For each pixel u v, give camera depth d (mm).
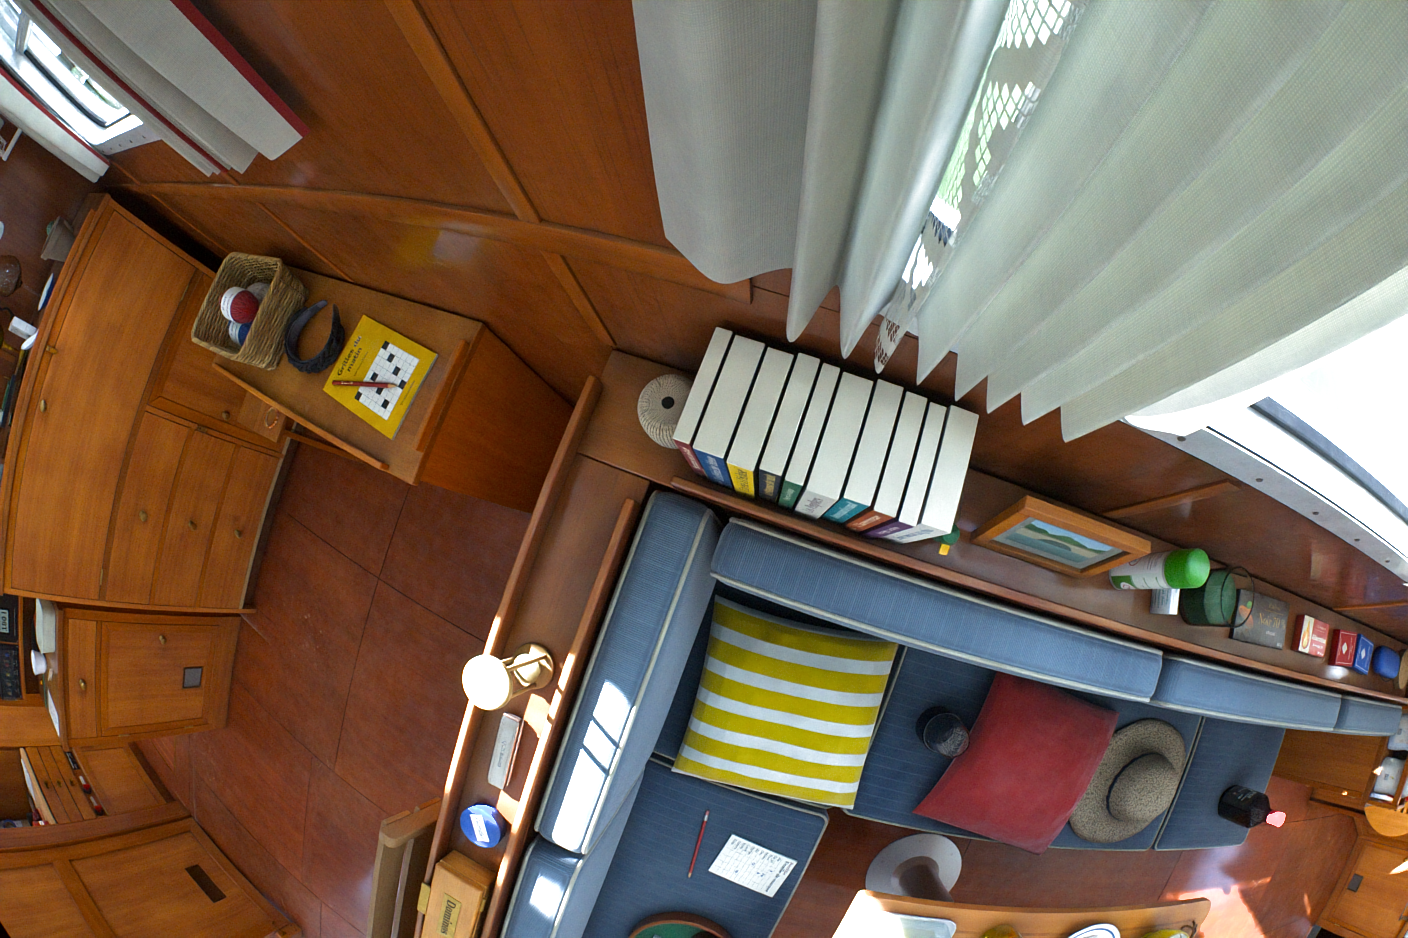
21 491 424
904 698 921
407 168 360
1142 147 116
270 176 428
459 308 725
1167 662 524
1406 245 54
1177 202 127
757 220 277
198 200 577
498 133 292
